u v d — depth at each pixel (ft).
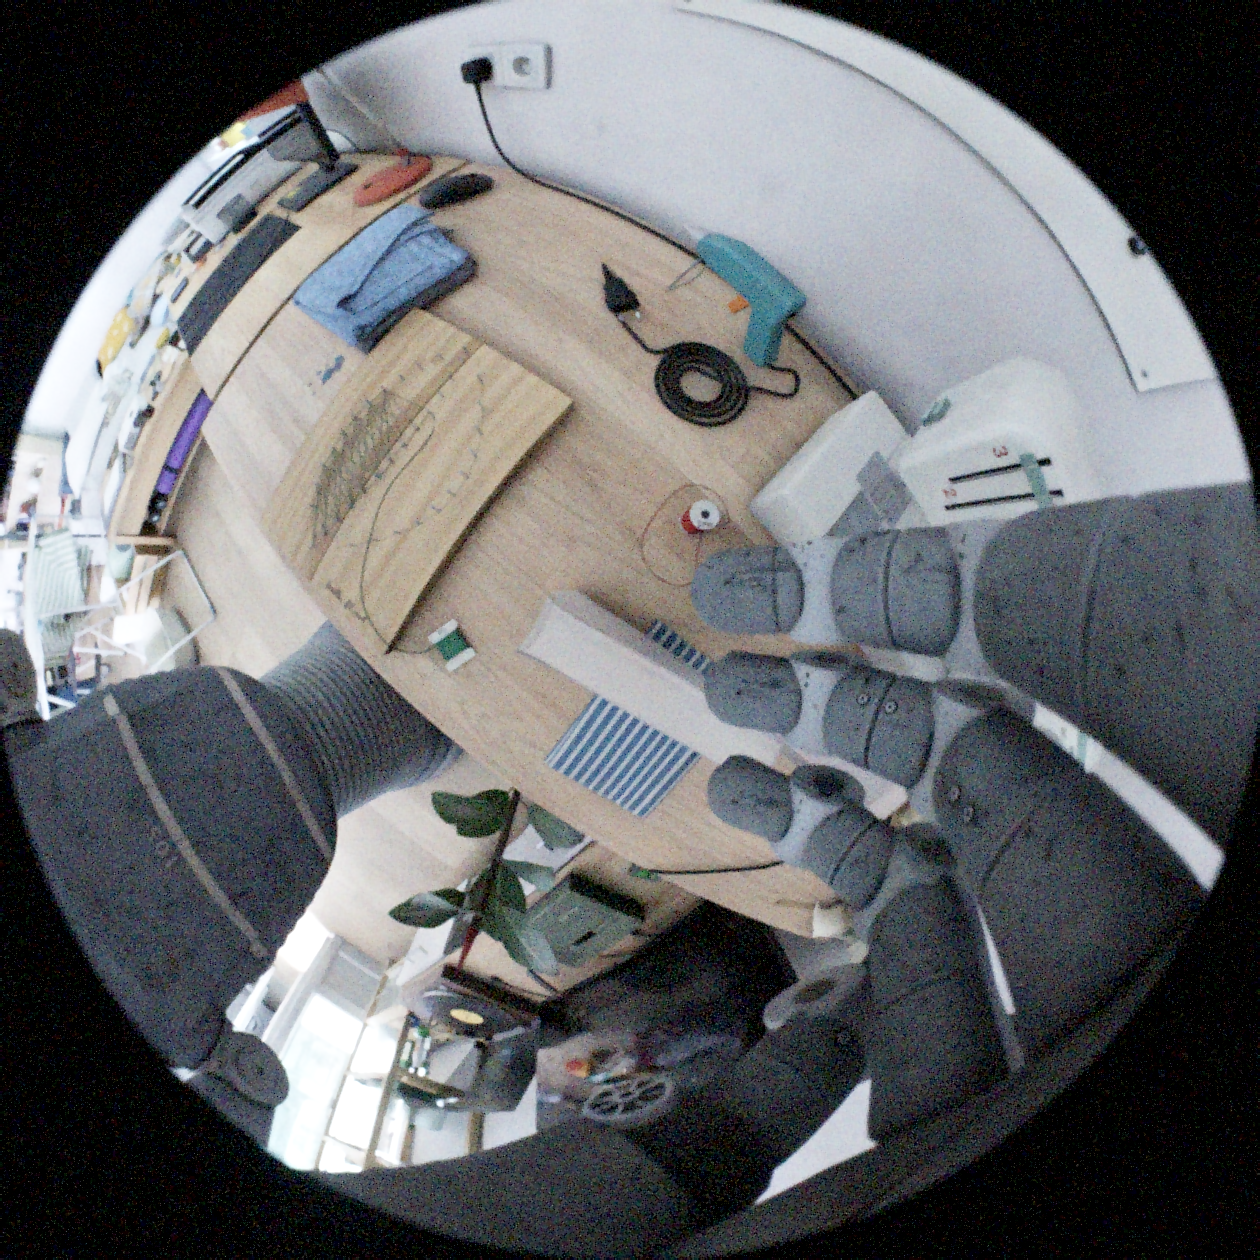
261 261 0.621
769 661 0.335
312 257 0.724
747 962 1.437
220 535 2.838
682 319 1.012
